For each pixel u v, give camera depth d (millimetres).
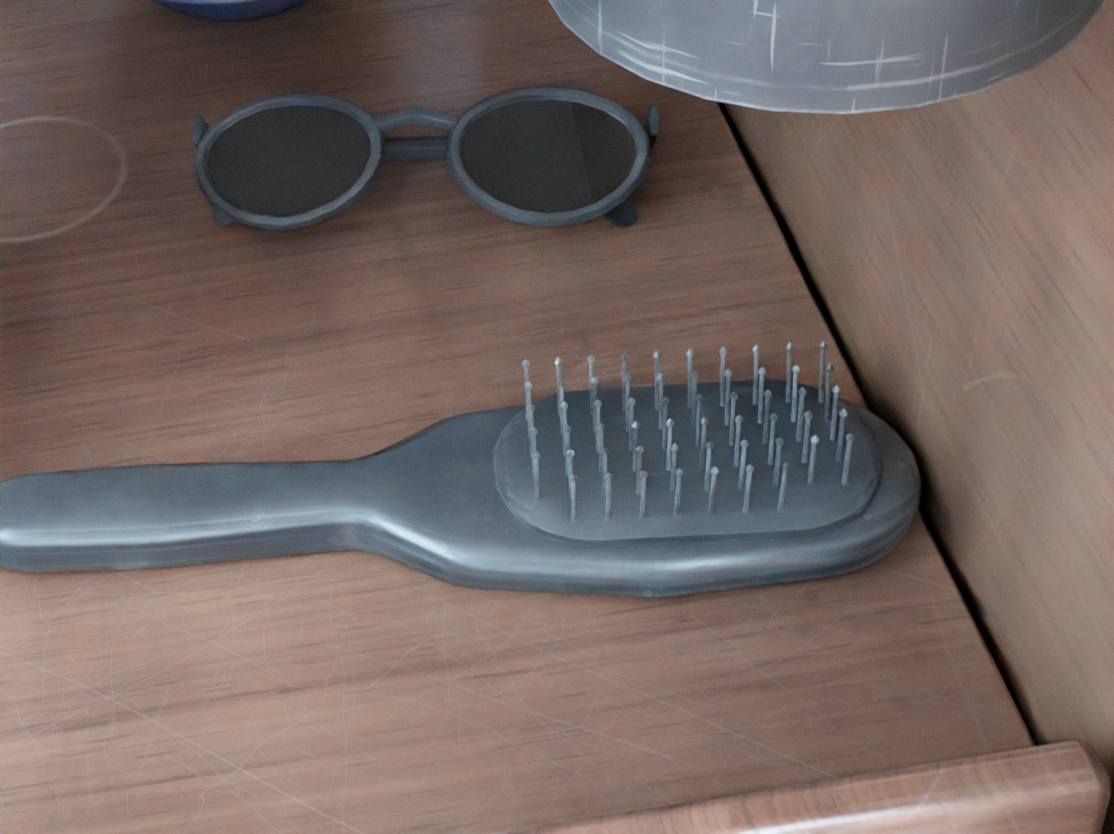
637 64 340
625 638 489
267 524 509
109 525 513
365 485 512
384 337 578
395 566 514
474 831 454
